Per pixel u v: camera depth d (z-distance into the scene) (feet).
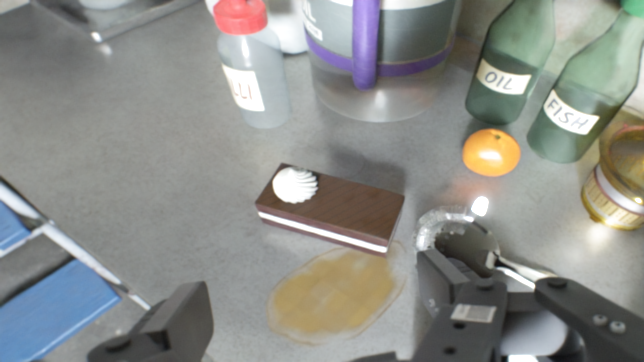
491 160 1.312
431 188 1.363
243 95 1.307
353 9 0.941
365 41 1.003
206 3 1.932
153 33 1.745
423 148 1.473
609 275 1.222
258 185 1.301
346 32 1.186
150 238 1.148
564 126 1.326
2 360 2.434
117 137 1.365
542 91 1.636
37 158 1.278
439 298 0.408
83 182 1.240
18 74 1.509
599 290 1.187
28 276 3.545
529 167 1.467
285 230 1.209
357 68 1.084
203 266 1.113
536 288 0.341
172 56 1.660
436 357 0.225
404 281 1.146
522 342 0.338
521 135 1.568
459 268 0.442
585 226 1.328
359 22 0.958
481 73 1.418
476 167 1.348
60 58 1.588
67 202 1.191
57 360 3.156
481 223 1.249
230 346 0.991
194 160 1.337
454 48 1.735
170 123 1.428
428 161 1.437
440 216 1.168
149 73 1.582
